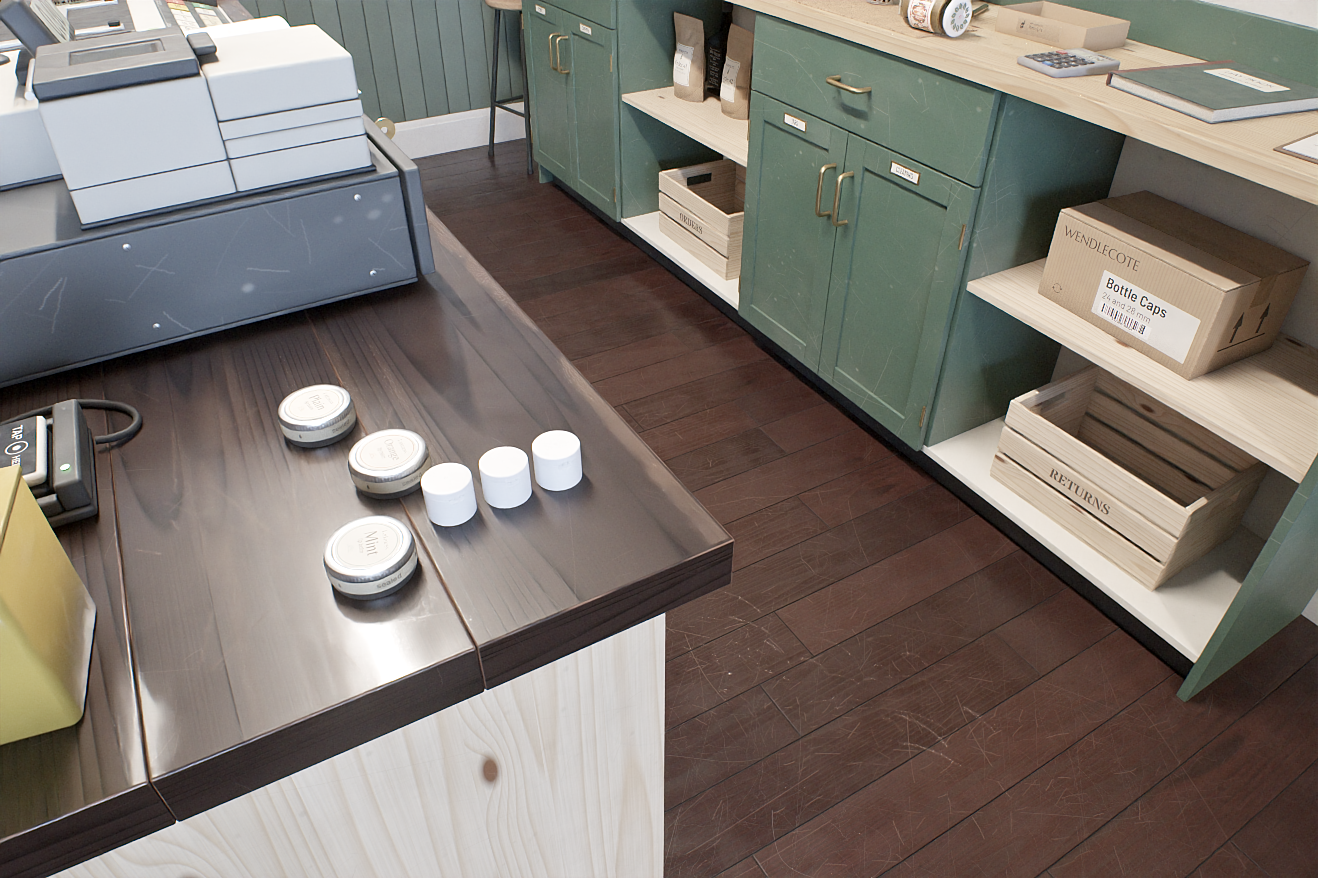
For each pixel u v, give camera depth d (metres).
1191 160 1.593
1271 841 1.304
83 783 0.398
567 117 2.991
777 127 2.015
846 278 1.959
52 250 0.619
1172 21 1.549
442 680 0.467
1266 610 1.471
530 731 0.537
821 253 2.010
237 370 0.683
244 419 0.631
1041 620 1.672
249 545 0.527
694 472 2.025
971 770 1.416
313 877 0.506
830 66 1.786
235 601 0.491
